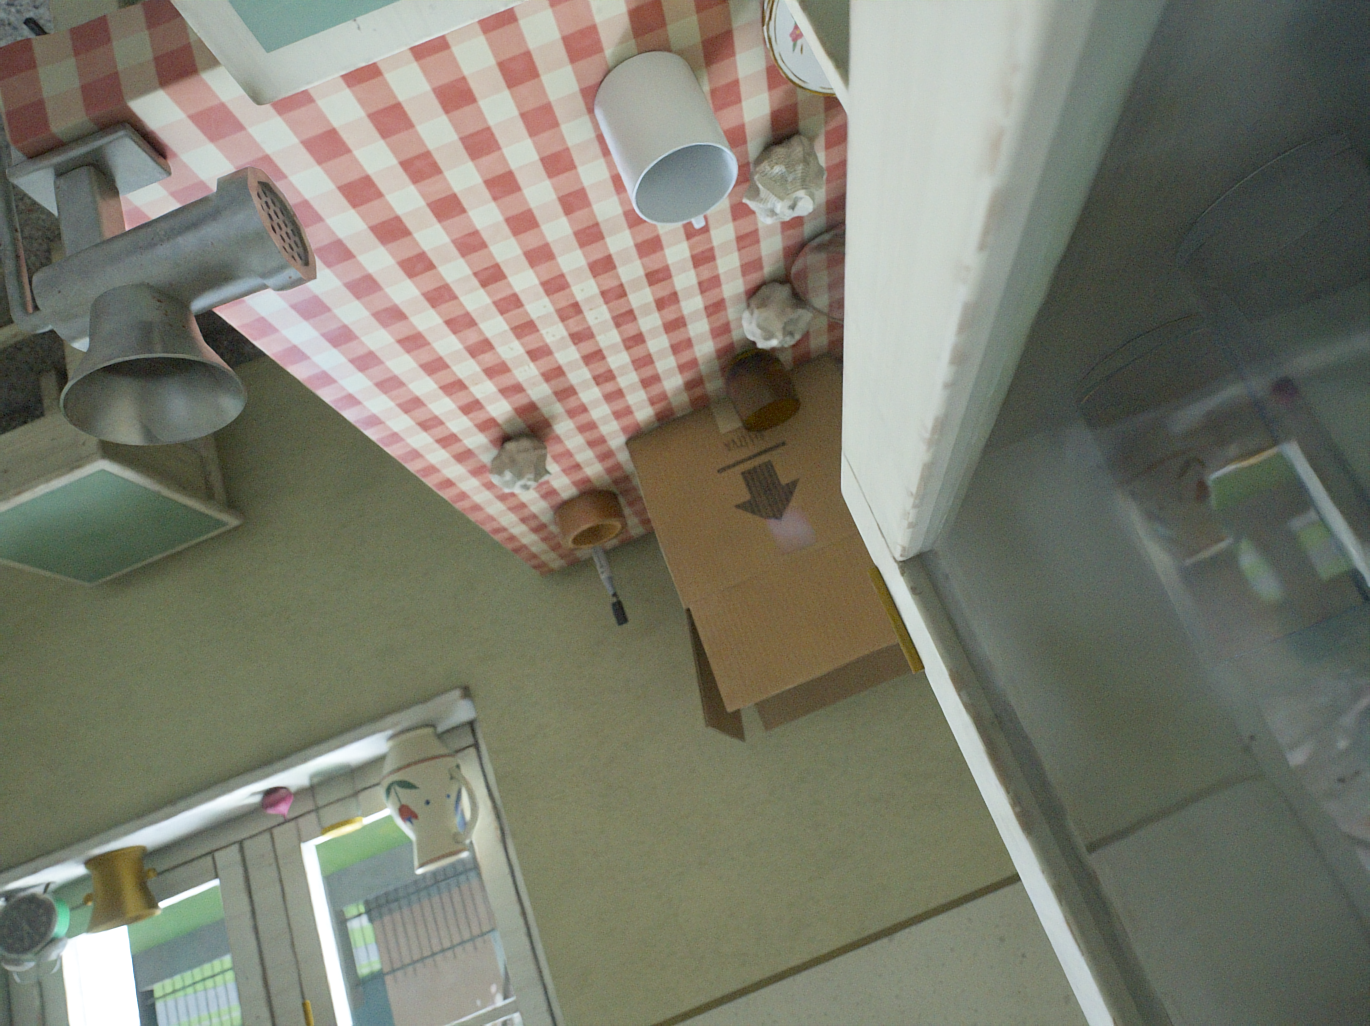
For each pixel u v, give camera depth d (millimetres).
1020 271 155
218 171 641
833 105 812
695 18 675
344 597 1676
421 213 746
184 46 580
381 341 871
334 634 1656
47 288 538
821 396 1218
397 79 628
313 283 770
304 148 650
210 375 568
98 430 542
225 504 1699
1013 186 130
